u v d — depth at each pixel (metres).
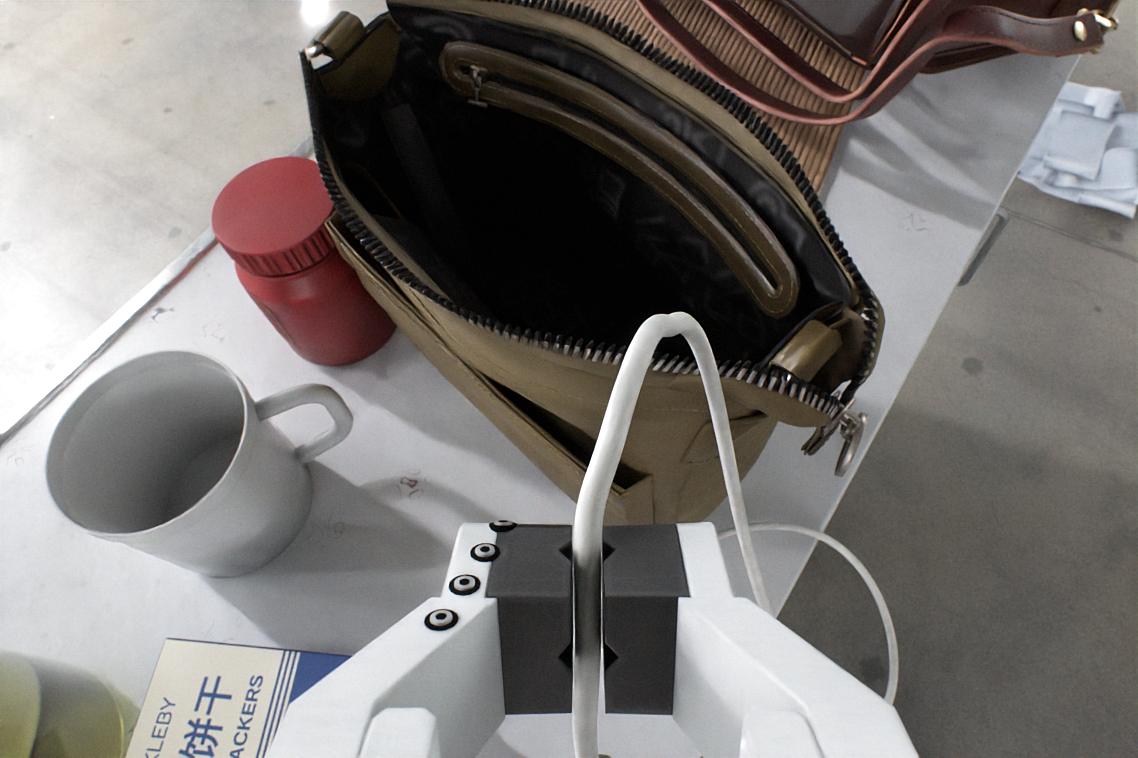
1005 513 1.244
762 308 0.263
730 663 0.077
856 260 0.429
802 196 0.235
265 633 0.354
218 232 0.345
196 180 1.767
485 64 0.309
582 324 0.412
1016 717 1.100
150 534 0.295
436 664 0.076
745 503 0.366
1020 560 1.206
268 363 0.427
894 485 1.281
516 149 0.358
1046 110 0.472
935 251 0.428
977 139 0.465
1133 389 1.330
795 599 1.205
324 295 0.365
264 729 0.286
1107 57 1.720
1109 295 1.425
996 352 1.386
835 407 0.219
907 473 1.290
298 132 1.817
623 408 0.099
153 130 1.862
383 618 0.353
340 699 0.069
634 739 0.320
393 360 0.422
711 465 0.267
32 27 2.103
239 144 1.813
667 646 0.087
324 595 0.361
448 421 0.401
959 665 1.139
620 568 0.089
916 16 0.368
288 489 0.355
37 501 0.397
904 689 1.129
